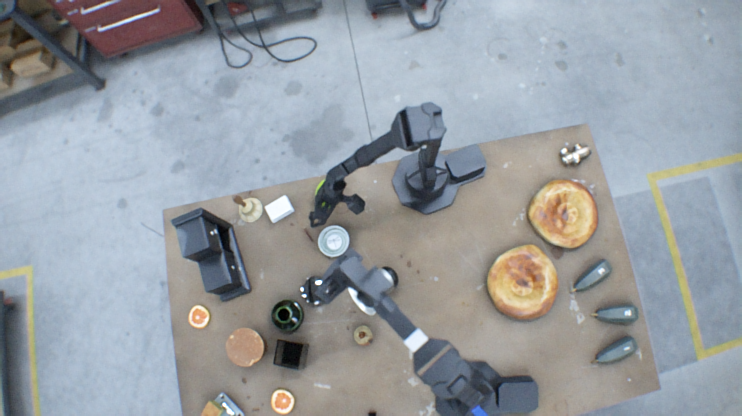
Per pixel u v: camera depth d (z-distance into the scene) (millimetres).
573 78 2416
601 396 1269
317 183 1543
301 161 2439
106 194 2515
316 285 1421
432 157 1253
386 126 2444
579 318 1341
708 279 2052
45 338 2317
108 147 2600
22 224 2531
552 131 1510
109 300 2340
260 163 2461
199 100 2612
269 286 1466
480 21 2568
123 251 2408
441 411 1303
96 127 2651
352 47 2599
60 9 2150
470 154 1459
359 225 1490
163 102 2638
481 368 1325
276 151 2470
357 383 1359
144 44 2615
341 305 1428
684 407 1903
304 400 1359
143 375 2213
